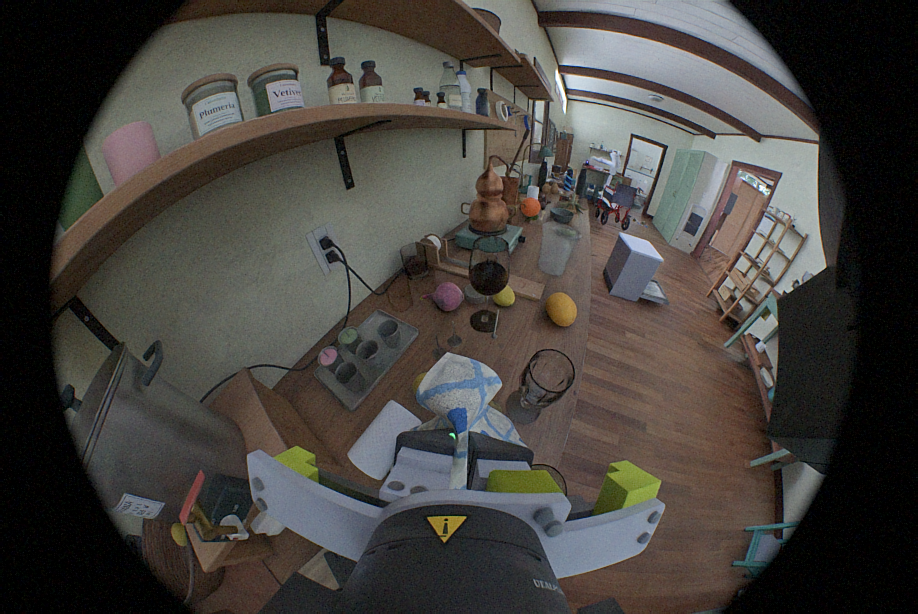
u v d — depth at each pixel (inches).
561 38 37.43
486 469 2.51
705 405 32.36
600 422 38.90
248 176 8.06
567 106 135.09
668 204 113.54
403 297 22.60
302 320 16.23
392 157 18.45
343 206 16.23
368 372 15.86
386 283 24.63
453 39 11.76
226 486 3.17
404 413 11.10
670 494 20.33
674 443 29.00
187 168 2.32
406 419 10.96
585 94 97.31
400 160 19.56
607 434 36.35
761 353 25.70
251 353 11.97
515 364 16.09
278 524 5.60
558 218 36.05
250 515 3.65
